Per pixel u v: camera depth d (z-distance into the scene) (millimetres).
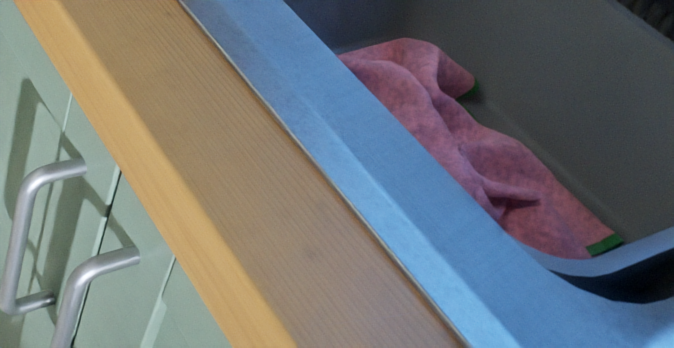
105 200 511
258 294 354
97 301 544
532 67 726
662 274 607
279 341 343
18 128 638
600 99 682
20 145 640
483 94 764
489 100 759
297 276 365
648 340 376
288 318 348
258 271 362
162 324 491
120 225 498
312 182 410
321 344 341
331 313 354
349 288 366
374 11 776
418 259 383
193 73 454
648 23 684
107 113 442
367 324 354
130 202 483
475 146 651
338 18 757
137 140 419
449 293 372
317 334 345
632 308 388
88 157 522
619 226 672
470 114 740
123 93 431
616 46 670
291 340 340
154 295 476
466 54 776
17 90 628
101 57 448
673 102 639
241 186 398
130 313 505
